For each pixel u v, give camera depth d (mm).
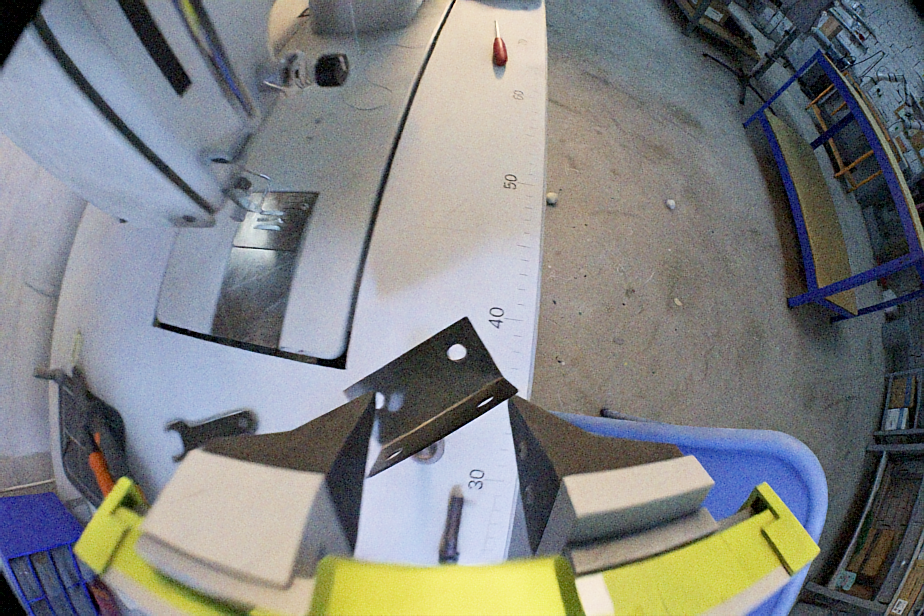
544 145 237
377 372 130
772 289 1128
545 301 1002
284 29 253
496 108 240
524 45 265
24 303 103
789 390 1044
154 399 169
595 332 998
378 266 205
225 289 189
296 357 899
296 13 262
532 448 89
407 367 131
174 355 178
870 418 1107
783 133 1130
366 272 204
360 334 196
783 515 51
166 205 89
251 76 97
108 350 167
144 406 166
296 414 183
